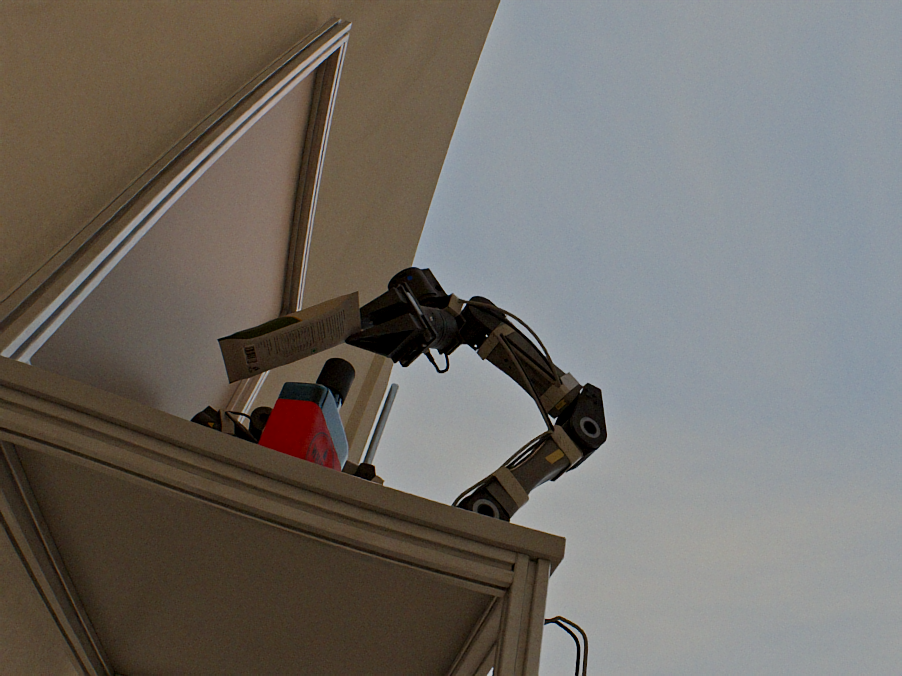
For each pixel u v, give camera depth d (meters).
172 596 0.800
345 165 2.102
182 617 0.842
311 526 0.597
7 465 0.602
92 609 0.856
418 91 2.936
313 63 1.179
